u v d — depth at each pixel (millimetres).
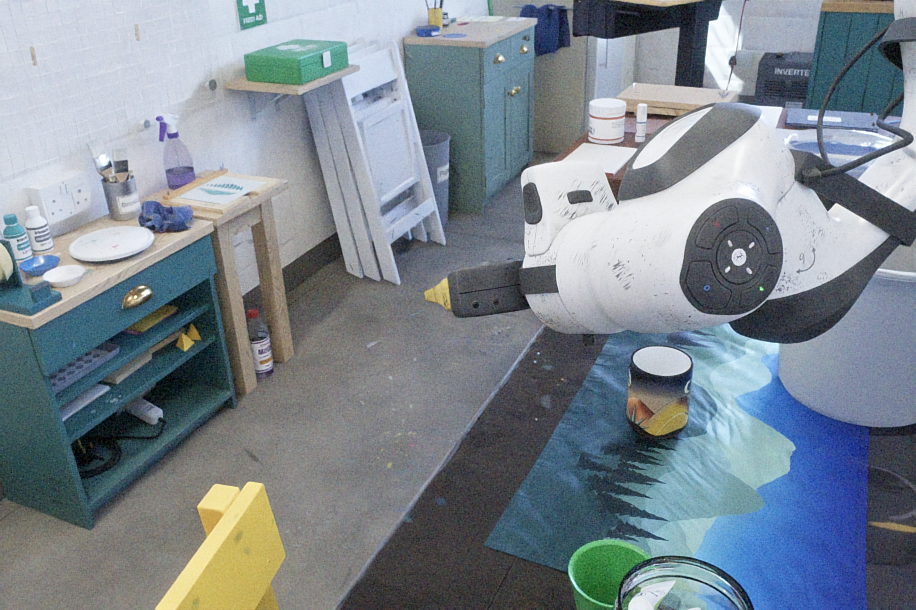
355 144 3076
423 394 2589
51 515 2137
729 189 488
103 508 2161
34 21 2049
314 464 2296
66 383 1994
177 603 777
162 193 2480
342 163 3137
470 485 1043
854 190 556
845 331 1062
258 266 2636
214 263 2318
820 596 866
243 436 2422
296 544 2023
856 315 1043
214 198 2388
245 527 890
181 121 2563
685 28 3155
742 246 481
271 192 2489
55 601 1885
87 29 2198
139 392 2191
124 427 2364
